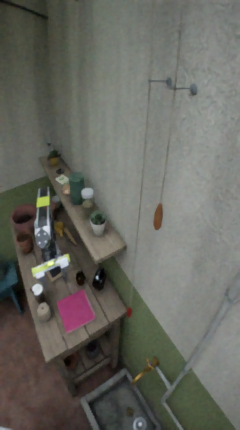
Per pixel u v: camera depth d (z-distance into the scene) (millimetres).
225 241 489
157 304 883
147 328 1039
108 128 858
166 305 819
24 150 1567
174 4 396
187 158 533
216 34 342
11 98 1316
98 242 976
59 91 1295
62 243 1523
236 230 451
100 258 911
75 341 1033
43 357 1730
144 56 551
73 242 1517
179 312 748
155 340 993
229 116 388
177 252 675
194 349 714
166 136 578
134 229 892
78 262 1407
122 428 1325
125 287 1153
